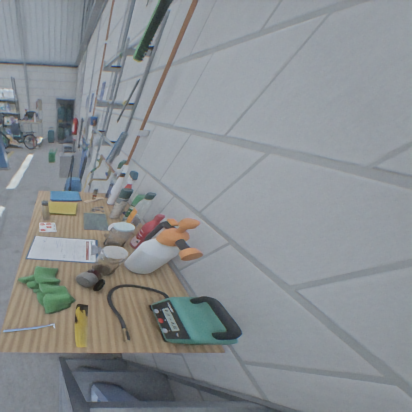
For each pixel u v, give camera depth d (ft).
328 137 0.972
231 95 1.538
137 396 2.002
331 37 0.975
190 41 2.072
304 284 1.046
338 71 0.945
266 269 1.238
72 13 15.836
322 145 0.993
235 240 1.458
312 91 1.041
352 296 0.872
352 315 0.870
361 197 0.859
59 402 2.894
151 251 1.648
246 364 1.342
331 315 0.936
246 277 1.363
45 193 3.769
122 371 2.194
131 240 2.452
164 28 2.623
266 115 1.271
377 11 0.834
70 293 1.823
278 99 1.204
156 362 2.502
